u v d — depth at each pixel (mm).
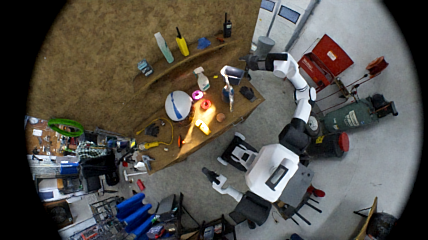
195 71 627
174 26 329
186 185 1425
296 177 303
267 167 351
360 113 637
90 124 317
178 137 774
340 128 1119
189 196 1367
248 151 838
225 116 827
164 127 796
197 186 1428
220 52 710
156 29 285
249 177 374
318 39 949
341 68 863
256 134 1687
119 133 602
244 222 1189
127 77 383
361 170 402
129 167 1435
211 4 298
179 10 259
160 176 1443
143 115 752
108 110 409
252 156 812
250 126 1726
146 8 162
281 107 1840
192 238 858
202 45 473
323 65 1191
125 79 381
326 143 1085
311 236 341
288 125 409
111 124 503
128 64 330
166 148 745
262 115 1785
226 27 424
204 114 831
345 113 950
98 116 355
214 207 1319
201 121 782
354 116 760
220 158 1418
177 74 663
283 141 402
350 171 559
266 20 1529
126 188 1278
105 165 988
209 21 403
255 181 340
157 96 707
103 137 1234
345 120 959
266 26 1678
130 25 180
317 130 1226
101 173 851
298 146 377
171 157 726
